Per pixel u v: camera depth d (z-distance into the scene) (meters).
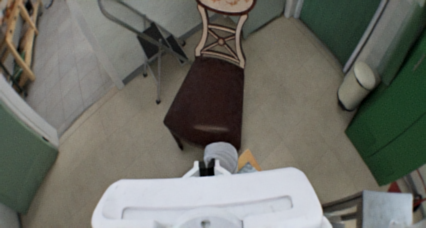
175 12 1.699
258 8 1.727
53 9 2.609
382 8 1.113
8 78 1.404
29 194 1.298
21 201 1.190
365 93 1.401
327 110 1.673
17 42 2.201
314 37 2.010
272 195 0.150
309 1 1.872
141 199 0.150
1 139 0.835
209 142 1.080
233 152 0.289
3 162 0.890
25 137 1.118
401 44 0.801
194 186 0.167
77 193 1.433
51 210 1.354
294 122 1.639
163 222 0.129
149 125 1.663
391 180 1.188
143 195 0.155
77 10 1.044
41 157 1.362
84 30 1.178
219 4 1.049
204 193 0.158
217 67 1.220
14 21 1.468
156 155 1.563
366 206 0.591
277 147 1.563
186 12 1.785
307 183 0.159
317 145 1.555
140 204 0.145
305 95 1.735
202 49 1.266
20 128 1.039
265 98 1.731
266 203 0.146
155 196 0.154
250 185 0.164
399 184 1.353
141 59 1.781
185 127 1.097
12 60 1.946
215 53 1.276
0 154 0.839
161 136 1.624
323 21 1.840
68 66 1.991
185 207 0.145
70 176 1.489
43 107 1.788
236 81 1.193
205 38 1.212
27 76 1.839
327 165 1.487
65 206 1.382
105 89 1.825
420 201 1.041
